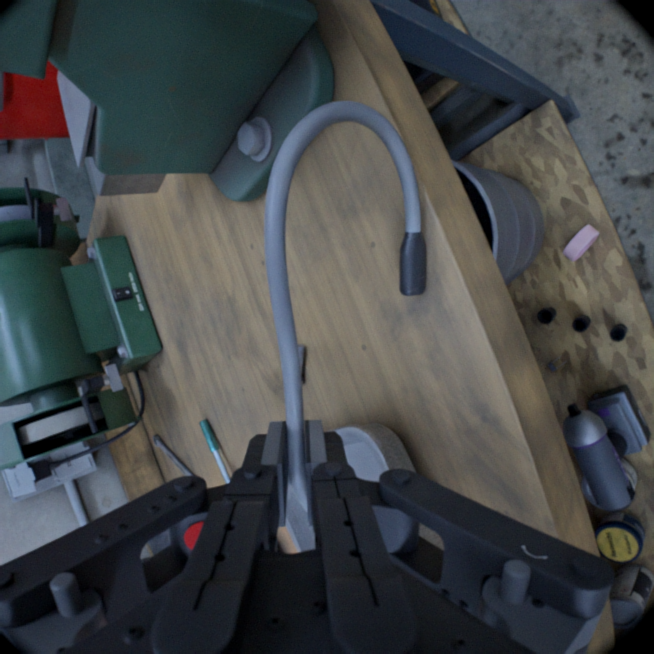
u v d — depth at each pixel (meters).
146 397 0.631
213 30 0.155
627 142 0.736
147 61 0.158
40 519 0.566
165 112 0.194
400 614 0.052
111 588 0.077
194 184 0.333
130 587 0.081
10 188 0.424
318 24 0.192
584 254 0.702
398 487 0.099
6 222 0.413
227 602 0.055
